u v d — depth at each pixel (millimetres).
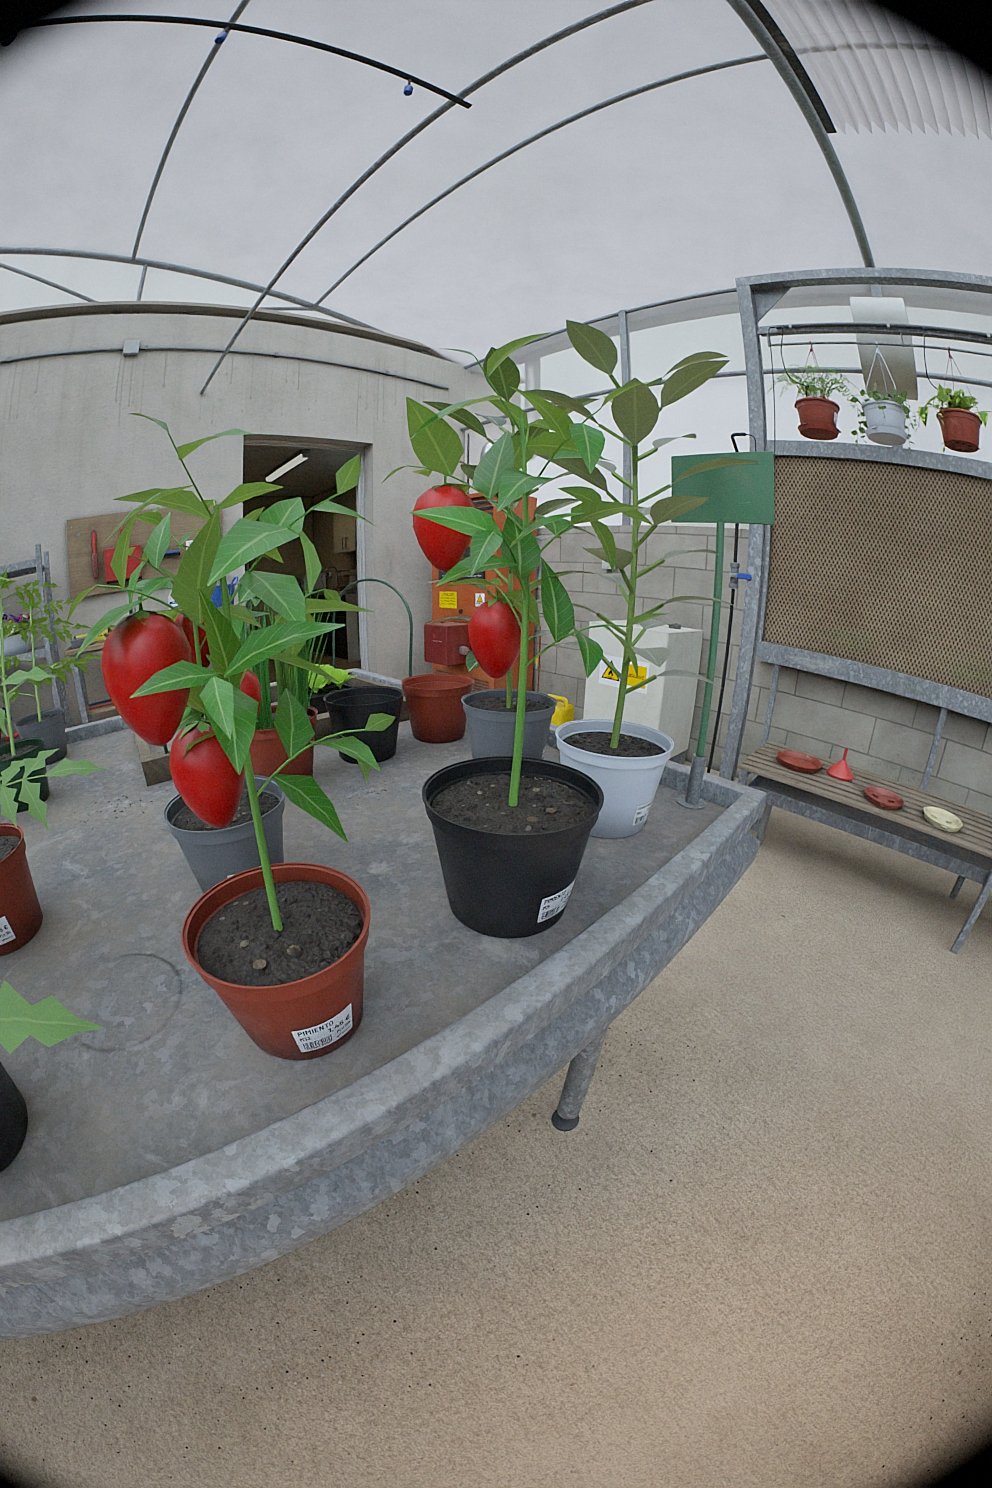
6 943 311
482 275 2034
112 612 184
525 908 395
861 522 1584
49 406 1548
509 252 1779
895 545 1492
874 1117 658
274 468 4757
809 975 1137
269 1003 243
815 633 1925
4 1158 135
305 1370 301
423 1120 276
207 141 681
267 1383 259
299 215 1409
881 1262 335
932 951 1094
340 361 2631
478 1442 198
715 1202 596
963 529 1206
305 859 531
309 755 707
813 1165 607
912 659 1576
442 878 505
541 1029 353
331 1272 497
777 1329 302
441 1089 257
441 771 463
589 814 410
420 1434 210
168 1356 247
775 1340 282
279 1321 383
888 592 1587
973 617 1291
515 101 650
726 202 993
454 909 436
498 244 1715
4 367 1221
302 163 997
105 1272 118
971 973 946
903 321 797
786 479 1785
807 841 1853
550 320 2450
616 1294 455
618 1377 297
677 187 1003
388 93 601
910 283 633
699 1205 598
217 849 400
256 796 257
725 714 2514
